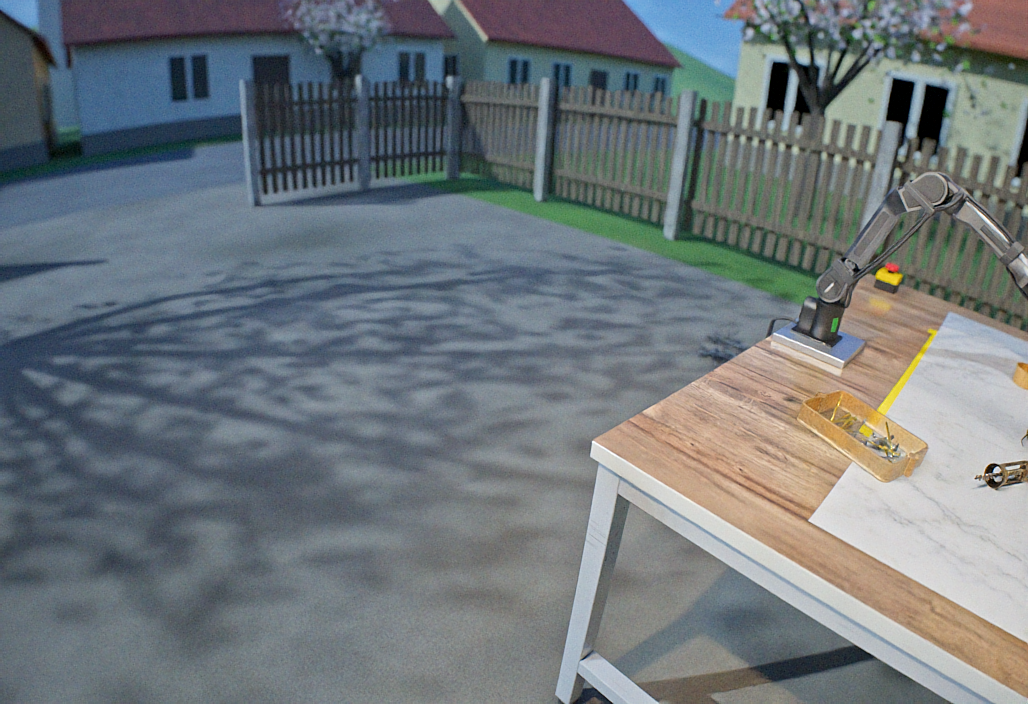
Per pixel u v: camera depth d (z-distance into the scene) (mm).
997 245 759
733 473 718
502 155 6225
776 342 1110
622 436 788
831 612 556
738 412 858
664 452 757
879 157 3226
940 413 871
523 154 5970
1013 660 418
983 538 585
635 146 4866
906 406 890
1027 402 919
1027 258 733
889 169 3200
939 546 579
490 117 6185
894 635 488
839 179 3599
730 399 893
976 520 617
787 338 1090
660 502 722
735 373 976
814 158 3692
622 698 923
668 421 828
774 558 591
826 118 3523
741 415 850
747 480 705
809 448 773
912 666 484
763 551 601
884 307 1368
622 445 769
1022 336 1267
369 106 5842
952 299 3211
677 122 4434
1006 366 1073
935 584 525
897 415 861
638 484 731
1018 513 622
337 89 5505
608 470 783
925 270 3285
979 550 566
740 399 895
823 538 605
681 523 703
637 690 937
